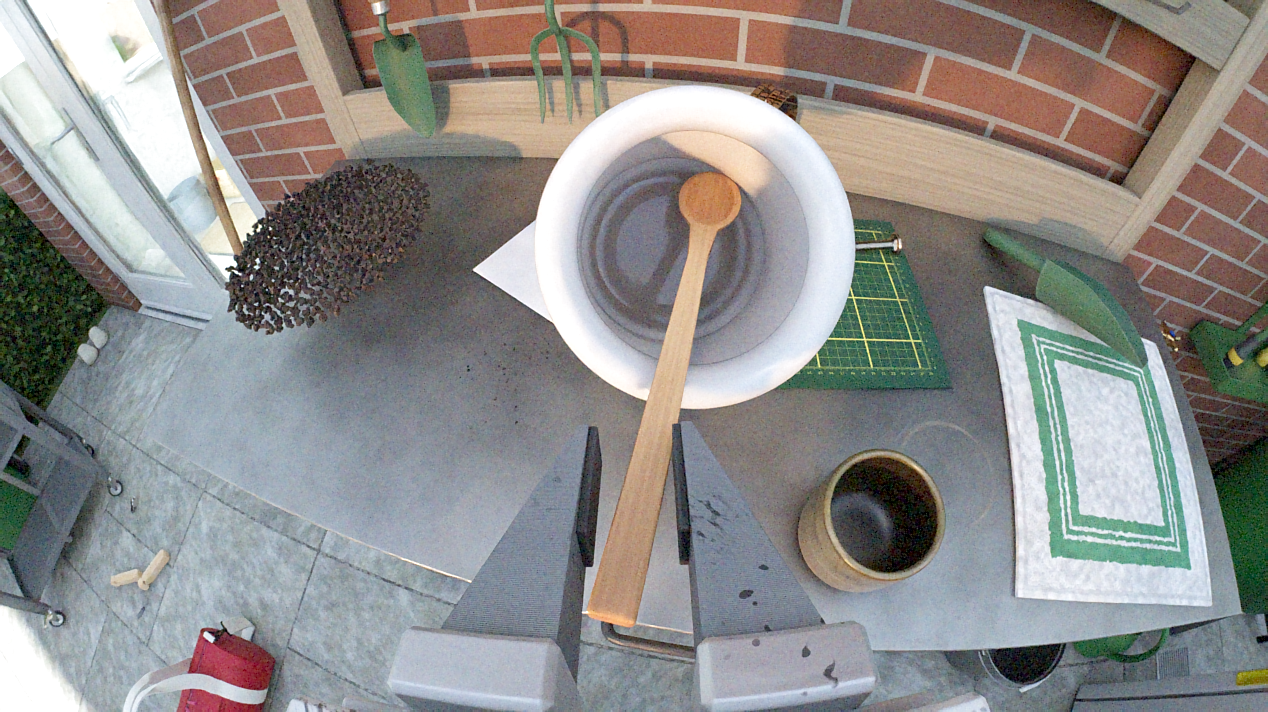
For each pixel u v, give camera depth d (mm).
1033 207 471
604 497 343
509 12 486
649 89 488
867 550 299
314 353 426
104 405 1372
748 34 466
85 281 1594
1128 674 749
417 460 361
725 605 68
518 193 549
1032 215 480
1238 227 384
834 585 276
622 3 462
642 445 116
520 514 88
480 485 350
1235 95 234
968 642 261
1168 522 275
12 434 742
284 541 1113
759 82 514
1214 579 233
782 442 363
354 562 1094
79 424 1311
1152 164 365
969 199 496
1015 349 398
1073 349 394
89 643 807
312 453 364
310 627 980
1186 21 217
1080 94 381
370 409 388
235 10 470
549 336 427
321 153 715
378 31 515
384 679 923
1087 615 252
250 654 819
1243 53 199
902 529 296
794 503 335
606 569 97
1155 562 257
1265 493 502
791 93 378
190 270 1299
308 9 427
